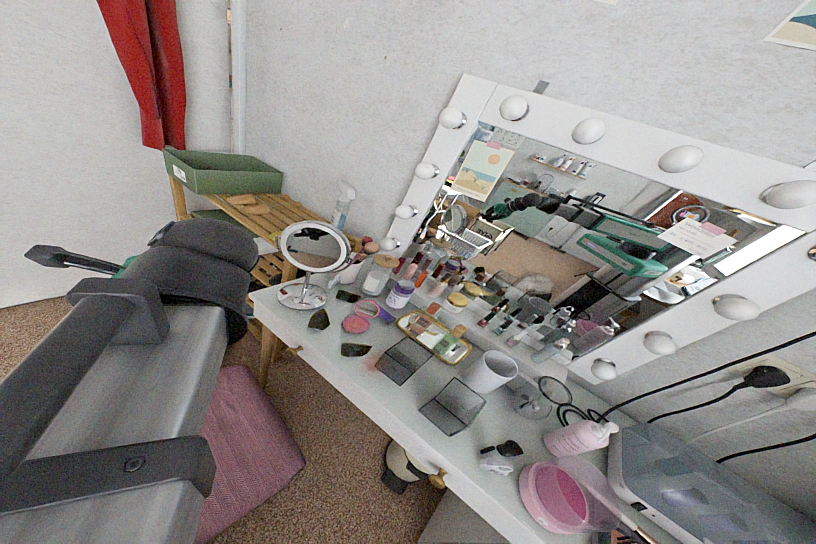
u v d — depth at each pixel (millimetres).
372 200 902
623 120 458
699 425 632
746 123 423
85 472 82
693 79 434
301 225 544
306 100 885
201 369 129
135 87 808
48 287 1117
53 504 76
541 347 715
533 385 601
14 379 72
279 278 927
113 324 96
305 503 854
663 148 445
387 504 915
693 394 613
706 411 612
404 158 774
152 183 1107
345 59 751
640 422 706
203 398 138
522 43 531
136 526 78
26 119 781
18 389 70
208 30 905
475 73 595
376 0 646
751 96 410
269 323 689
